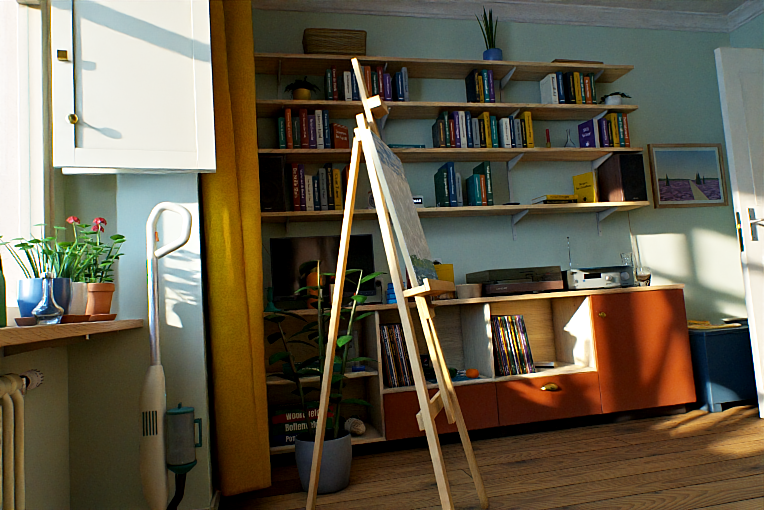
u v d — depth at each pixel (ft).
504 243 11.107
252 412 6.770
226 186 6.892
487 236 11.042
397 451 8.980
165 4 6.268
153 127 6.081
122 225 6.443
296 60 9.857
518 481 7.159
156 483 5.286
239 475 6.619
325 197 9.661
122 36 6.068
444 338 10.532
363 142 5.732
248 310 6.901
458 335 10.599
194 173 6.680
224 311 6.735
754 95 10.022
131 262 6.424
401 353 9.129
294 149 9.572
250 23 7.374
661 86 12.316
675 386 9.996
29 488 5.030
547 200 10.687
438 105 10.243
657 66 12.347
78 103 5.841
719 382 10.201
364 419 10.049
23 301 4.237
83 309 5.030
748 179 9.804
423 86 11.069
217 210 6.810
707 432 8.857
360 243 9.663
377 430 9.244
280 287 9.288
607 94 11.989
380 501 6.775
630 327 9.918
